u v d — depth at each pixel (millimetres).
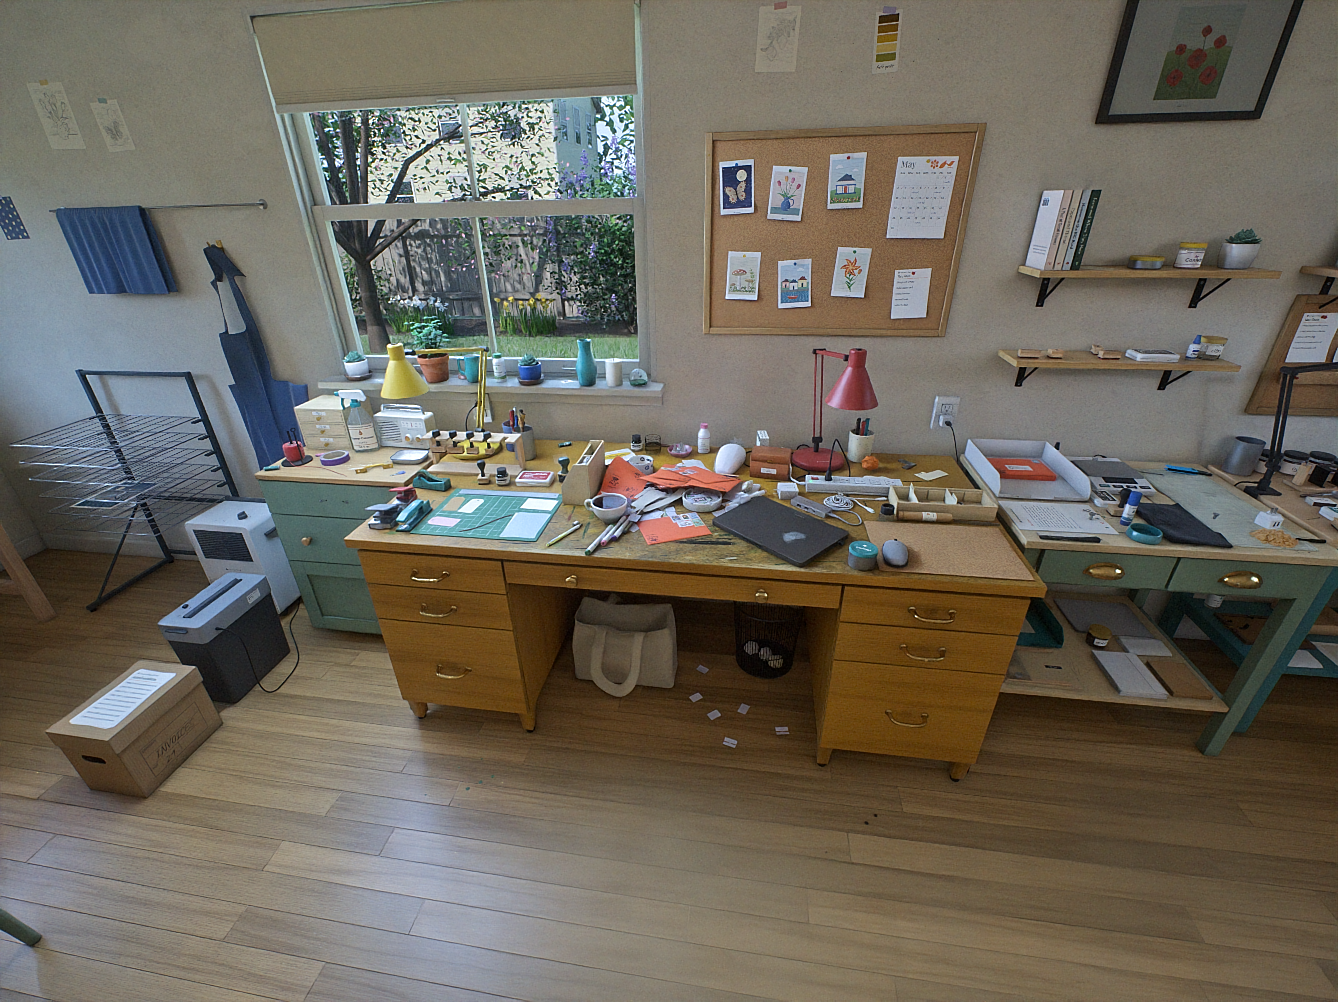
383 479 1977
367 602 2253
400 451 2152
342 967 1346
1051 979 1296
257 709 2052
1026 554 1587
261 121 1941
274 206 2065
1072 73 1566
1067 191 1568
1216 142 1584
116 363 2476
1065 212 1591
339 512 2059
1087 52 1541
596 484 1826
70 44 1920
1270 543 1499
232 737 1944
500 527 1661
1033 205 1717
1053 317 1845
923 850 1563
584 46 1700
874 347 1971
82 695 2124
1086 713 1963
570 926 1416
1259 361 1810
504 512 1741
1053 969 1313
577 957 1357
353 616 2300
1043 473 1859
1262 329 1769
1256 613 2038
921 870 1517
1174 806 1656
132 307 2340
